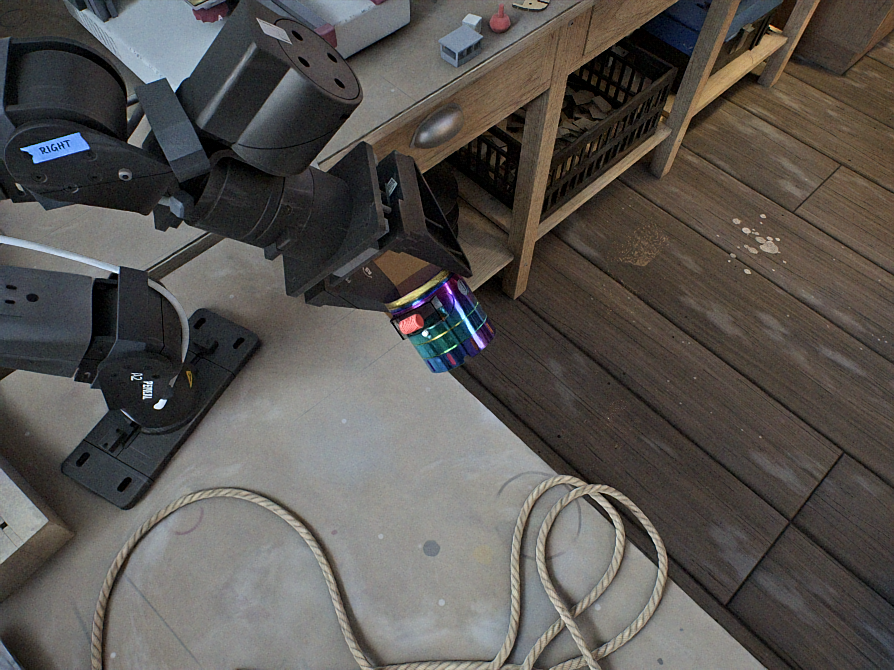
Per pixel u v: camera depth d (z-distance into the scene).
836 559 1.281
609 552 0.510
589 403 1.456
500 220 1.517
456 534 0.518
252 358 0.603
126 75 0.819
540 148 1.173
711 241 1.706
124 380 0.464
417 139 0.881
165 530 0.520
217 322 0.612
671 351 1.526
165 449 0.545
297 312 0.630
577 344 1.538
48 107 0.286
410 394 0.583
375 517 0.525
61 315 0.422
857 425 1.426
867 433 1.416
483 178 1.542
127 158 0.311
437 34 0.863
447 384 0.588
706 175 1.827
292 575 0.502
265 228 0.383
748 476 1.365
